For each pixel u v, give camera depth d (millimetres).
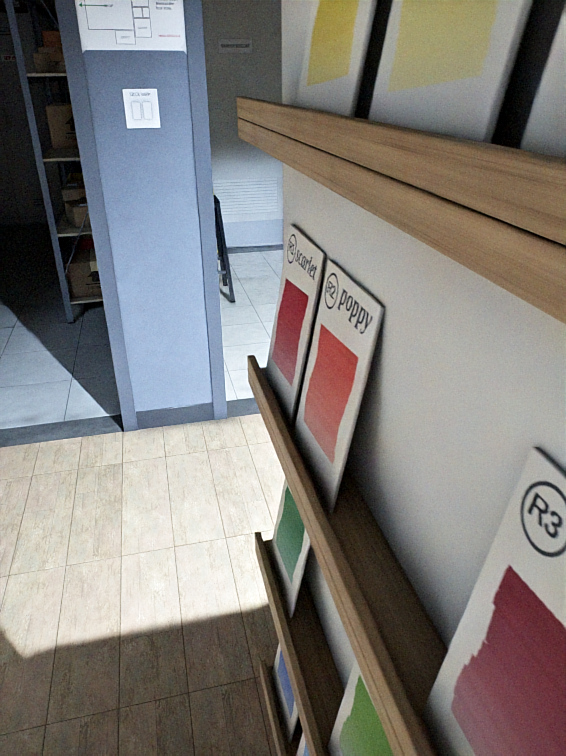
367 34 203
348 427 281
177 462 2278
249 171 4780
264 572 489
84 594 1704
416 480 242
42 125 5499
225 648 1540
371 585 259
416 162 137
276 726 549
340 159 189
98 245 2100
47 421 2554
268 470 2227
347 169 183
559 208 92
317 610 461
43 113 5457
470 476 197
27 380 2898
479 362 183
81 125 1915
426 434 227
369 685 225
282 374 395
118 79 1887
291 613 456
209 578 1754
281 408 394
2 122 5412
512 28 123
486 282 174
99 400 2715
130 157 2001
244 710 1390
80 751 1309
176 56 1896
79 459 2303
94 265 3495
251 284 4185
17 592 1712
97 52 1840
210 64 4361
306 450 339
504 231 106
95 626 1605
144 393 2421
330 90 233
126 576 1763
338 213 300
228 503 2059
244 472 2218
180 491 2120
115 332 2263
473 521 199
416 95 163
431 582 239
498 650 167
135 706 1401
